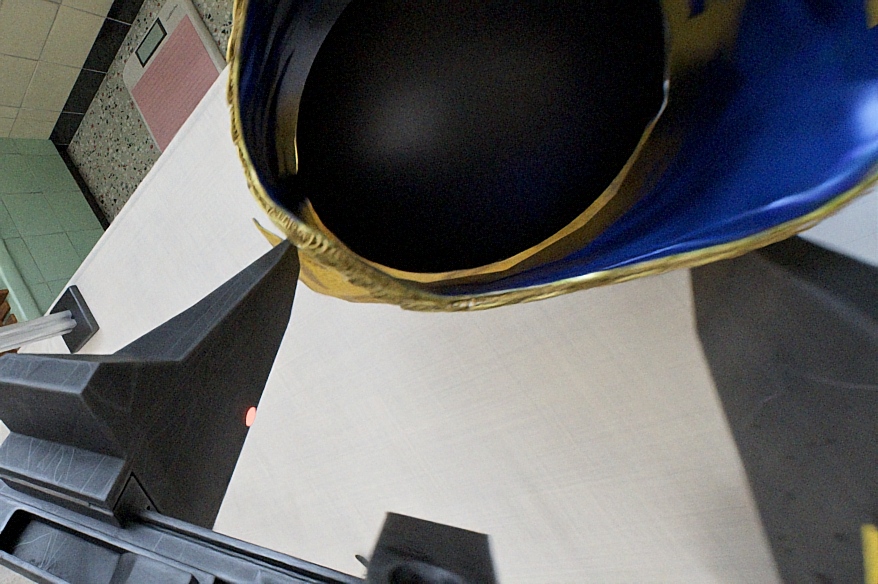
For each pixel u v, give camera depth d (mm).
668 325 213
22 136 1497
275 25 96
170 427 87
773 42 70
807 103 65
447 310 80
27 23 1161
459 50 86
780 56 69
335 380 335
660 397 221
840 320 54
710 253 60
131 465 78
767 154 68
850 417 54
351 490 348
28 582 819
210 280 392
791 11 67
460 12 86
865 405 52
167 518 76
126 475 77
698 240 65
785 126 67
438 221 100
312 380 348
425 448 303
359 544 355
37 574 77
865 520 52
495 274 116
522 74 83
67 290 523
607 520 246
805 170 63
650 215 82
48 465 83
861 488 53
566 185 91
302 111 119
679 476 223
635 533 240
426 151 93
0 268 1202
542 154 87
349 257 71
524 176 90
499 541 286
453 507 300
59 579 75
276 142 121
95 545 81
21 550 86
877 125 58
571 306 235
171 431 87
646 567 240
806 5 65
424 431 300
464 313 268
